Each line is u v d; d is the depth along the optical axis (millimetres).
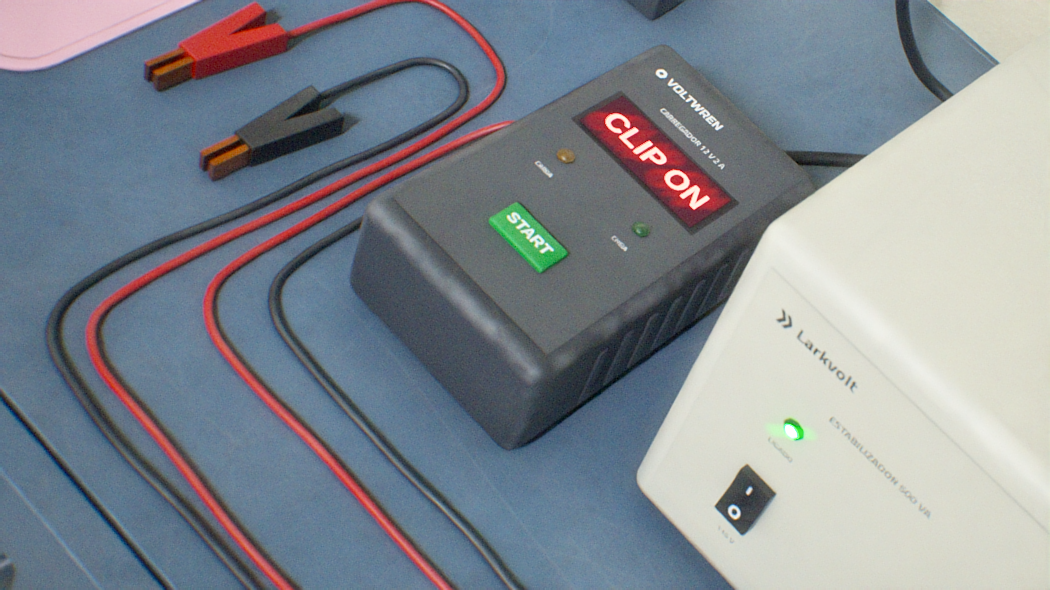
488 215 599
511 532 590
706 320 681
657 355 661
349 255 644
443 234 587
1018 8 831
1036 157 547
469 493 595
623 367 632
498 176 613
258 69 690
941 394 471
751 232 640
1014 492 467
